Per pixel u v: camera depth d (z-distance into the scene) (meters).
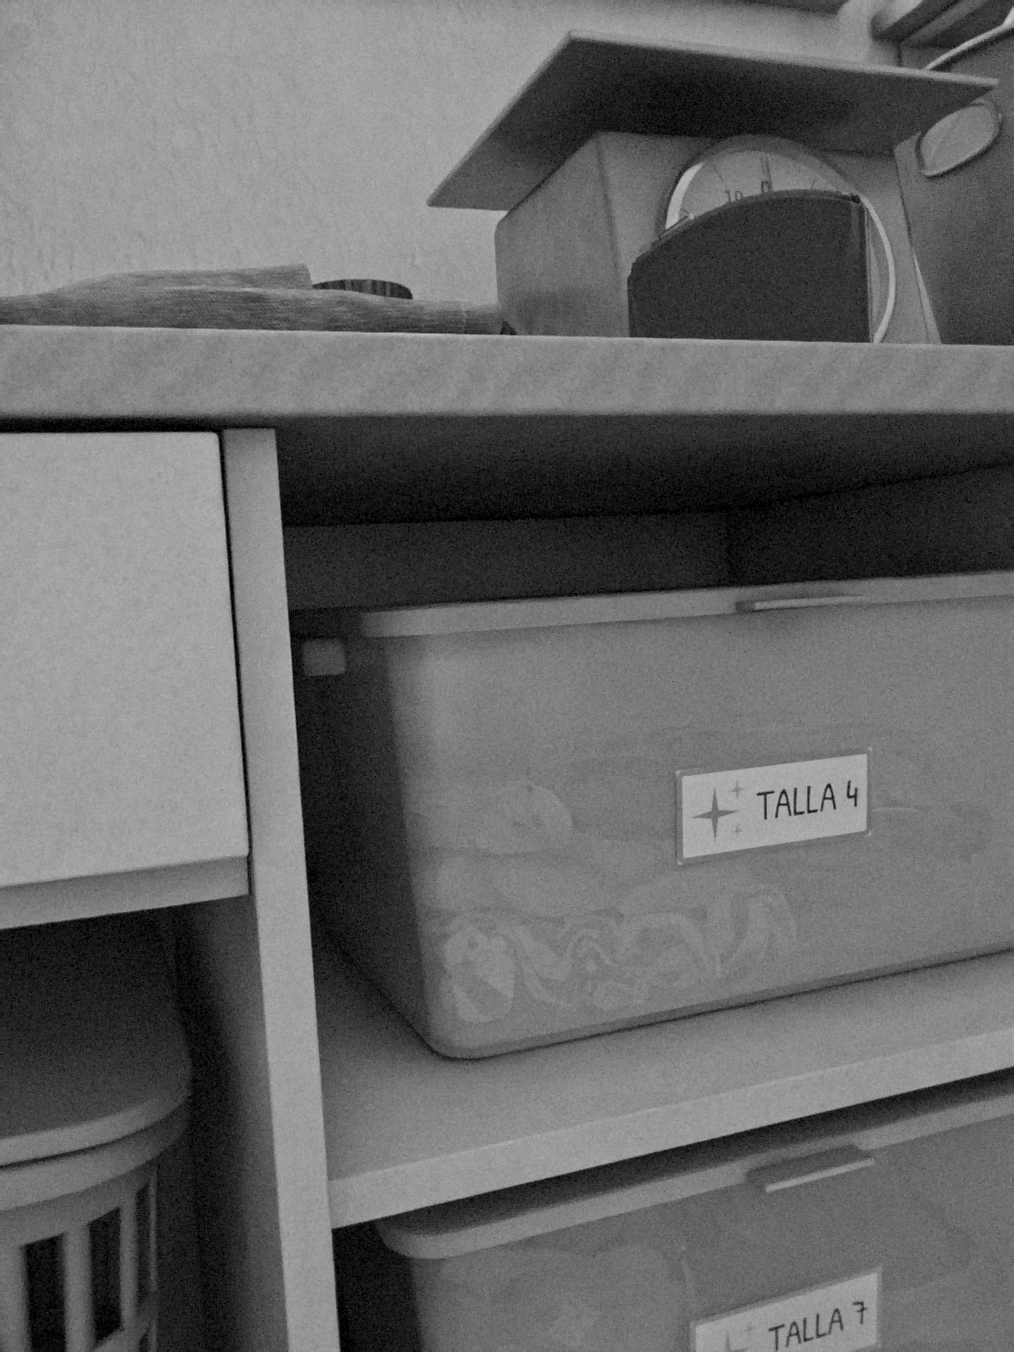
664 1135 0.475
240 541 0.400
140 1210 0.666
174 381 0.372
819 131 0.734
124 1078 0.508
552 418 0.423
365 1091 0.506
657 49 0.610
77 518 0.366
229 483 0.398
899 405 0.465
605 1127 0.466
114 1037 0.558
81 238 0.869
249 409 0.380
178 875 0.408
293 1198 0.416
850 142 0.756
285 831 0.410
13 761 0.363
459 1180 0.446
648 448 0.533
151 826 0.378
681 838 0.553
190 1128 0.882
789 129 0.728
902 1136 0.582
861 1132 0.574
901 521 0.816
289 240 0.920
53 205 0.861
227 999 0.532
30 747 0.365
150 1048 0.541
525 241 0.758
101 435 0.368
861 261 0.494
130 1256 0.515
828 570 0.899
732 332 0.540
